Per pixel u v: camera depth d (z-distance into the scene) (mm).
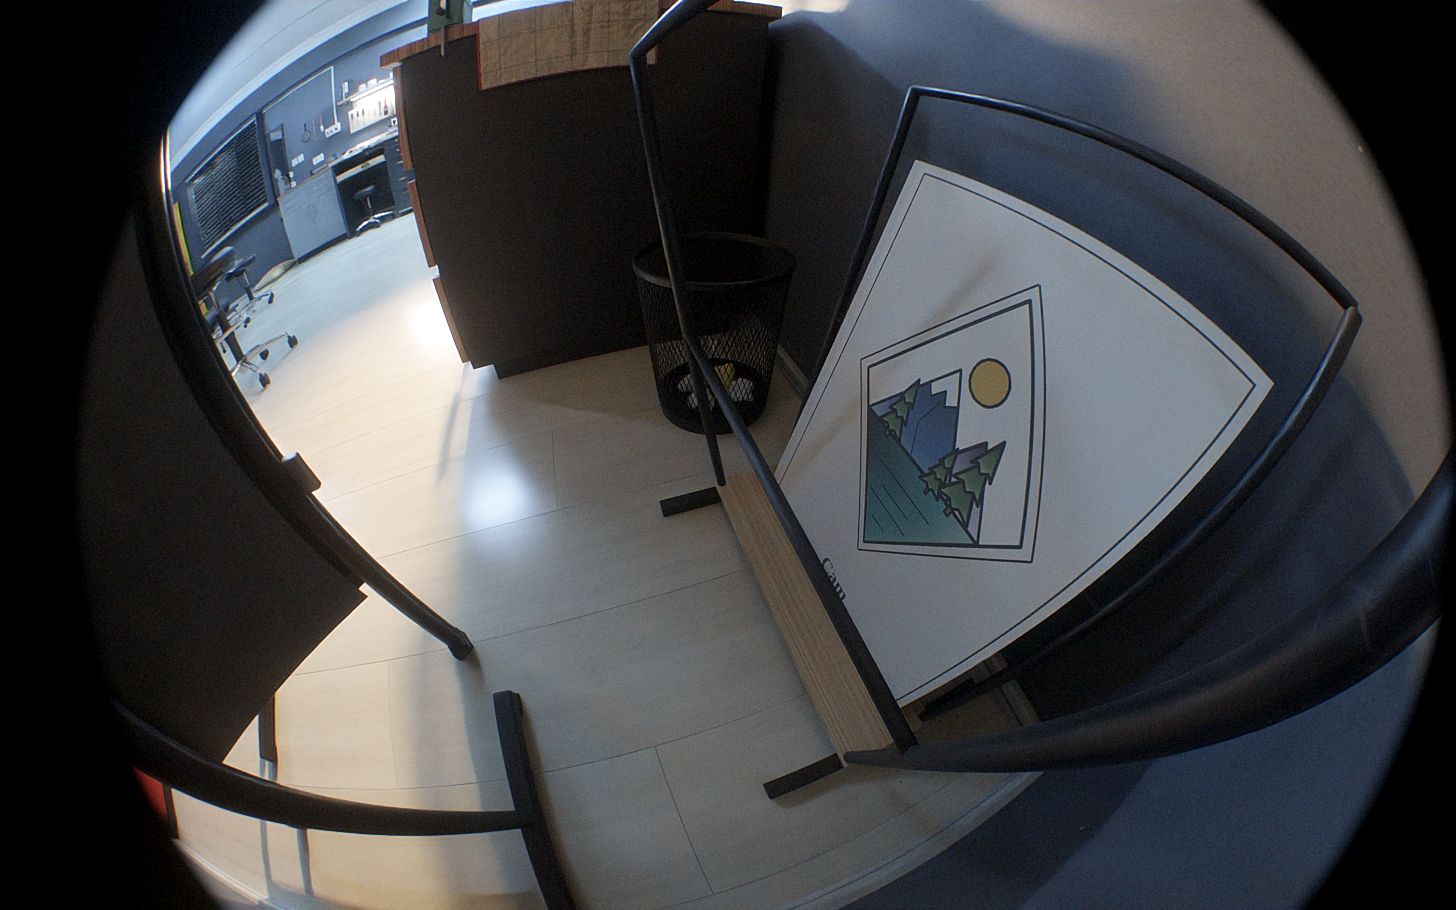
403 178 2276
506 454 684
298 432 673
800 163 611
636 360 894
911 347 365
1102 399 216
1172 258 184
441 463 656
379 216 2444
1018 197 296
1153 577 192
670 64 467
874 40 338
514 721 383
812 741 434
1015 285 261
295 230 1909
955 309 315
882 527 422
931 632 367
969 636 327
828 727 416
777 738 434
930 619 368
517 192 543
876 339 404
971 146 314
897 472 398
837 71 427
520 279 667
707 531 618
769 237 809
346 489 586
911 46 299
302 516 202
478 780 345
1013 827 276
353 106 1563
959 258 301
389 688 386
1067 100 194
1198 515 216
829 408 484
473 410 756
